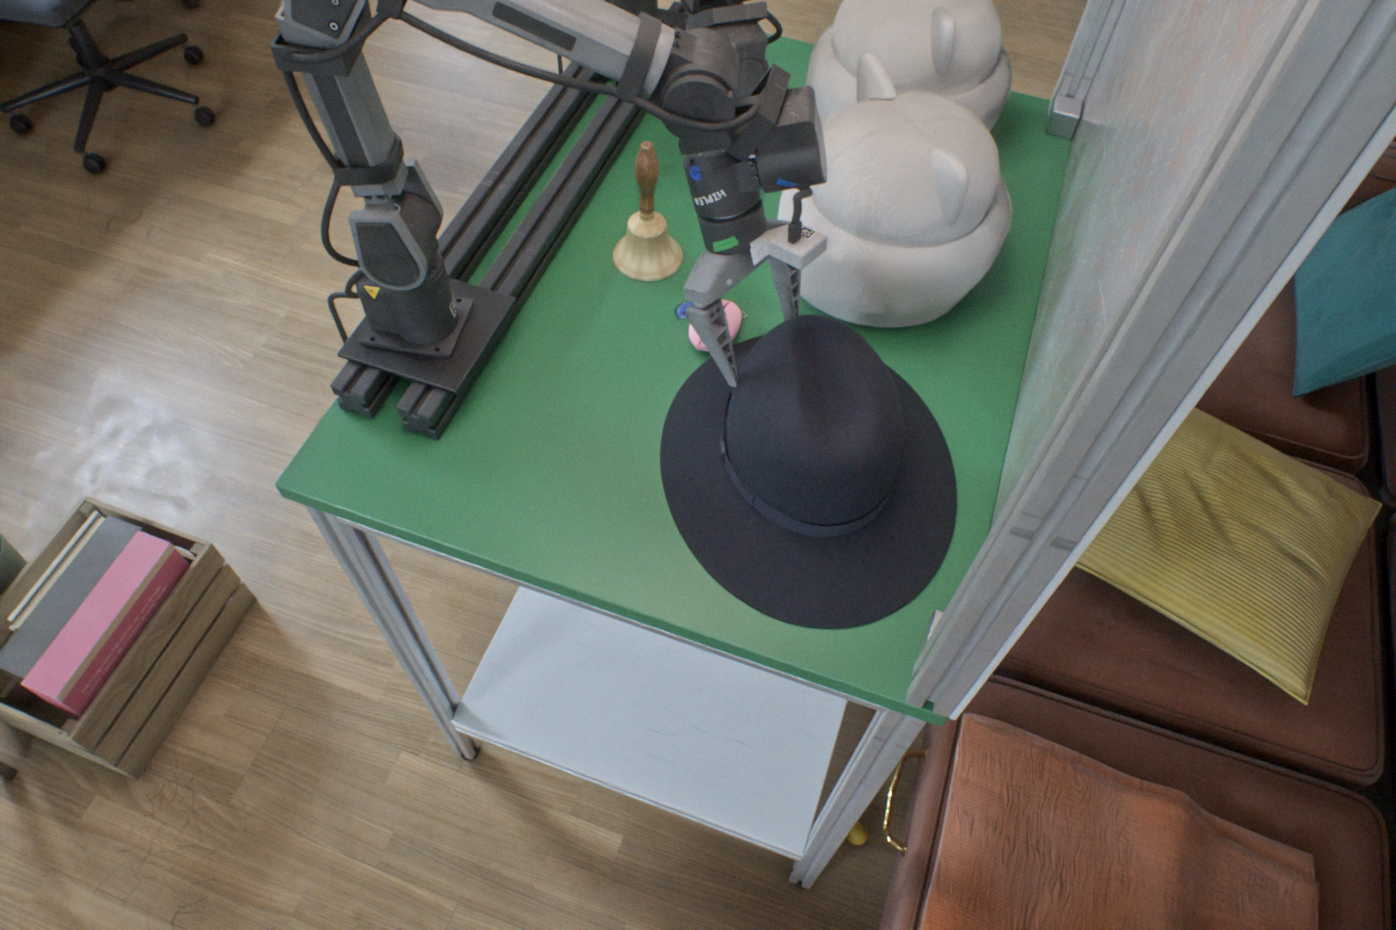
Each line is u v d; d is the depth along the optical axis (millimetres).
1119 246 723
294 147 2621
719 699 1542
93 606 1518
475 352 980
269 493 2000
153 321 2256
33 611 1514
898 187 950
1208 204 367
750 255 845
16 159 2569
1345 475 1591
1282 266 377
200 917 1545
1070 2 3148
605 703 1533
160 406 2118
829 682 853
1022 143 1270
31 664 1465
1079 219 979
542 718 1516
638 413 1001
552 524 924
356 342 983
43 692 1437
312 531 1953
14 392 2128
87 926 1531
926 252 987
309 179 2549
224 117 2687
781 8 3069
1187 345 424
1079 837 1216
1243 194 359
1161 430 472
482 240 1114
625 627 1607
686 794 1457
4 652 1474
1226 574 1329
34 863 1581
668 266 1108
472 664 1805
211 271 2352
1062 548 576
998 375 1044
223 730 1719
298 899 1566
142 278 2333
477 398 1006
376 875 1591
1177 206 408
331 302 1021
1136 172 745
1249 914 1168
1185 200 398
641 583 891
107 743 1559
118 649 1538
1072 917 1163
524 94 2779
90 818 1625
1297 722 1329
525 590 1640
